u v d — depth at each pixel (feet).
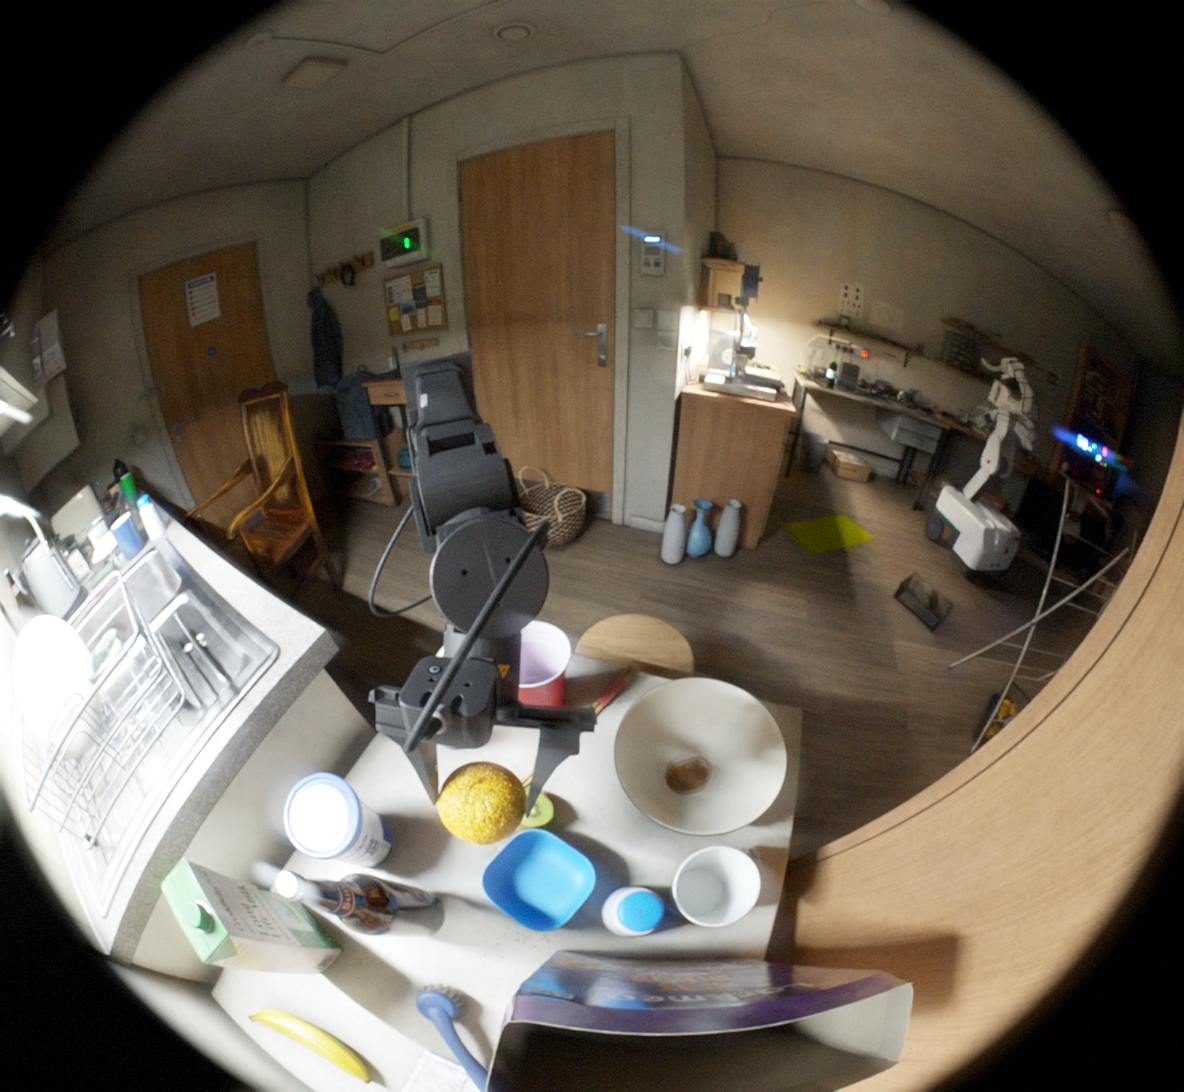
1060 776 0.230
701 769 1.366
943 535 6.913
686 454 5.976
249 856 0.789
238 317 4.675
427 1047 0.414
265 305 5.129
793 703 4.103
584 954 0.785
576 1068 0.235
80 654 0.531
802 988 0.279
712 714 1.426
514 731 1.546
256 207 3.620
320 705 1.249
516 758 1.445
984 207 2.768
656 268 4.312
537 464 7.053
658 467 6.235
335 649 1.315
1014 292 4.290
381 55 1.272
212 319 4.112
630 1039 0.389
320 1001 0.439
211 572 1.504
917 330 6.643
